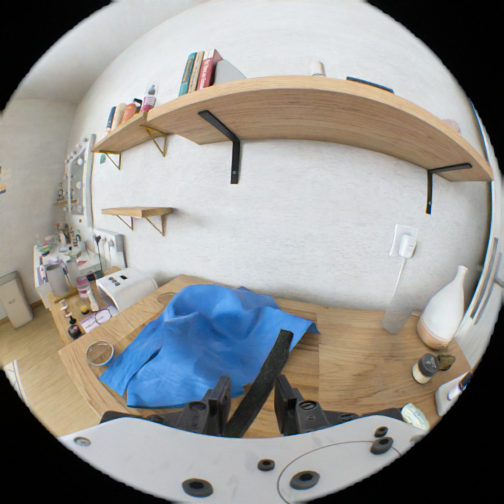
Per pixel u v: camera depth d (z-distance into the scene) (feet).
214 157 1.326
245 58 0.939
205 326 0.811
